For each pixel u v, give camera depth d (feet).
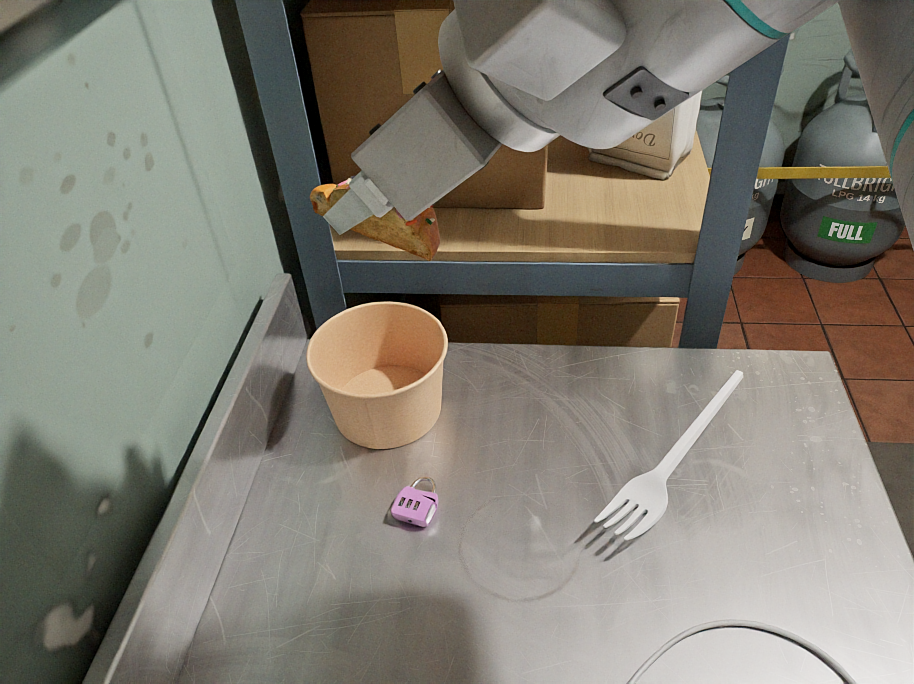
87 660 1.452
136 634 1.410
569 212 2.485
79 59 1.385
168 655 1.534
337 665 1.582
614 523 1.749
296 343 2.274
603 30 0.721
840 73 6.704
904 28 0.751
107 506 1.502
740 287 6.999
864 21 0.830
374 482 1.938
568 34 0.713
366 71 2.260
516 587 1.690
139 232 1.597
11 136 1.215
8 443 1.223
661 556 1.725
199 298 1.879
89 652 1.458
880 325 6.500
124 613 1.416
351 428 1.981
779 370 2.149
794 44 6.580
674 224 2.392
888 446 5.504
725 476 1.883
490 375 2.208
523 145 0.979
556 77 0.773
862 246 6.536
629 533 1.712
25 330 1.256
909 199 0.735
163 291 1.702
